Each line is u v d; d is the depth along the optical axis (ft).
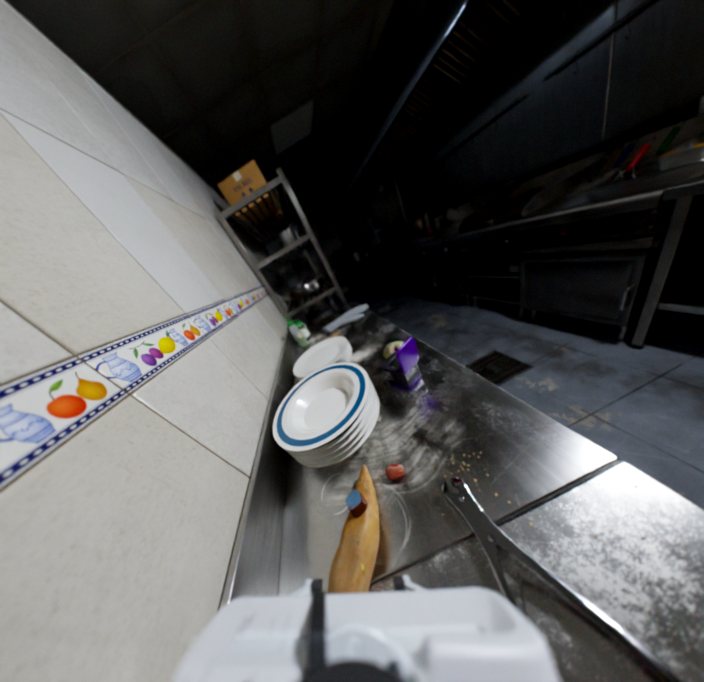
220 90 4.677
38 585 0.444
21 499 0.484
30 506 0.491
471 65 5.104
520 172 6.004
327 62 5.511
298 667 0.276
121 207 1.417
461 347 5.593
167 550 0.698
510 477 0.854
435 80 5.645
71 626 0.454
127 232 1.346
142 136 2.453
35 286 0.731
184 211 2.486
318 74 5.735
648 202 2.407
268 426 1.586
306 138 8.418
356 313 3.563
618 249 2.994
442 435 1.148
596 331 4.003
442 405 1.308
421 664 0.262
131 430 0.790
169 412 0.979
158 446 0.852
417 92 6.144
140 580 0.600
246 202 3.690
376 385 1.800
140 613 0.564
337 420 1.203
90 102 1.720
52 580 0.464
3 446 0.499
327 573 0.889
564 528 0.672
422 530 0.855
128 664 0.497
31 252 0.770
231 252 3.522
